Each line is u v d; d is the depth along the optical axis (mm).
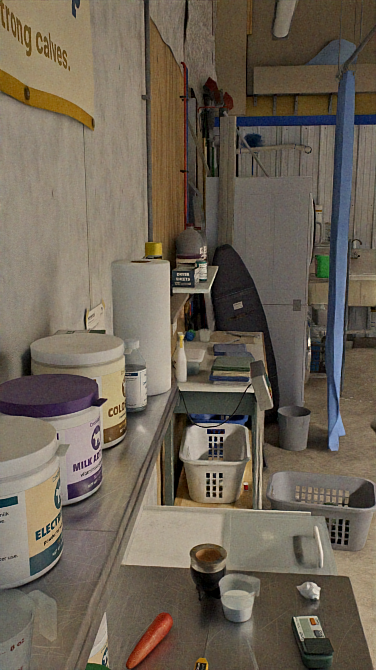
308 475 3593
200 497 3476
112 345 1073
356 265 7873
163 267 1314
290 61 7402
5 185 1153
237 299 4762
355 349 7525
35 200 1317
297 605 1454
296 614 1423
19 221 1227
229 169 4684
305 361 5033
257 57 7427
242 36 7369
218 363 3273
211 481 3433
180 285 3173
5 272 1160
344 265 4242
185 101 3981
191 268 3236
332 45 7216
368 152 7658
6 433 737
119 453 1057
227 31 7372
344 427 5038
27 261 1275
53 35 1378
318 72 7209
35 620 645
